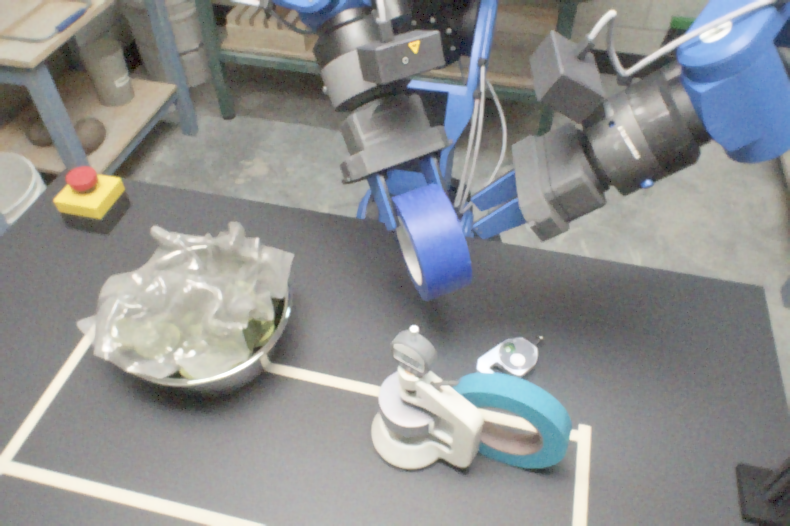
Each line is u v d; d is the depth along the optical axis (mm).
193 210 963
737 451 696
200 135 2317
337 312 829
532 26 2283
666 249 1921
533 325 814
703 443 703
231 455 693
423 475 678
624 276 872
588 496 662
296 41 2124
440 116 1014
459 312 829
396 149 653
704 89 502
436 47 577
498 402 610
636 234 1966
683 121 520
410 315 826
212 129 2343
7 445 701
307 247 910
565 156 581
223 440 705
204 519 646
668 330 809
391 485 670
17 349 789
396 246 911
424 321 819
